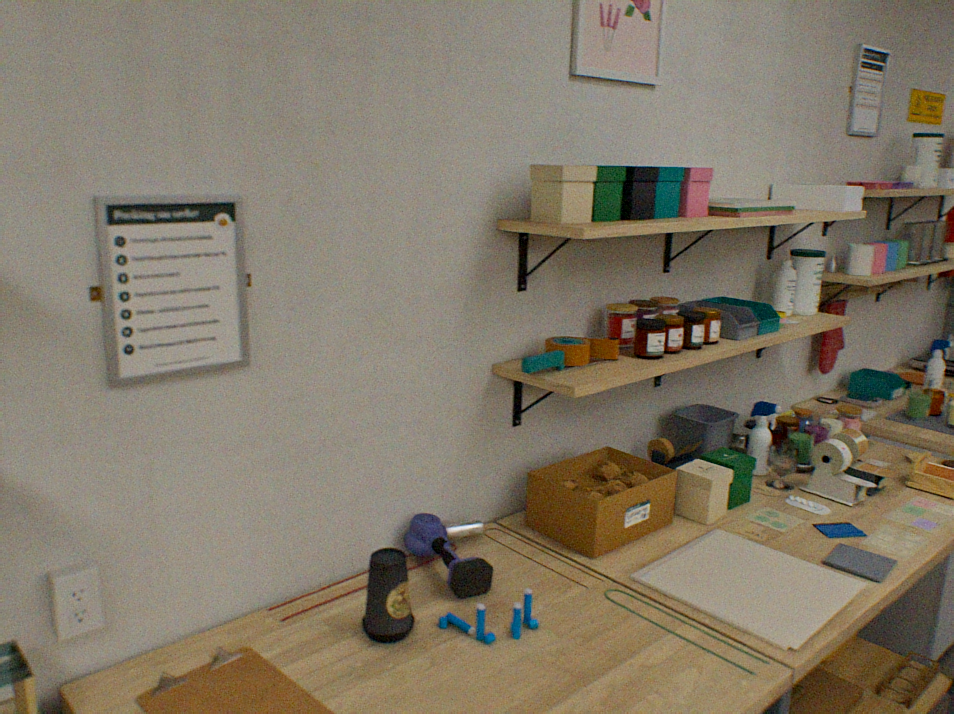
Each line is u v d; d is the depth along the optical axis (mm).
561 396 2124
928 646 2788
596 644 1506
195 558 1501
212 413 1468
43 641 1343
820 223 2917
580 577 1746
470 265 1820
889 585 1743
